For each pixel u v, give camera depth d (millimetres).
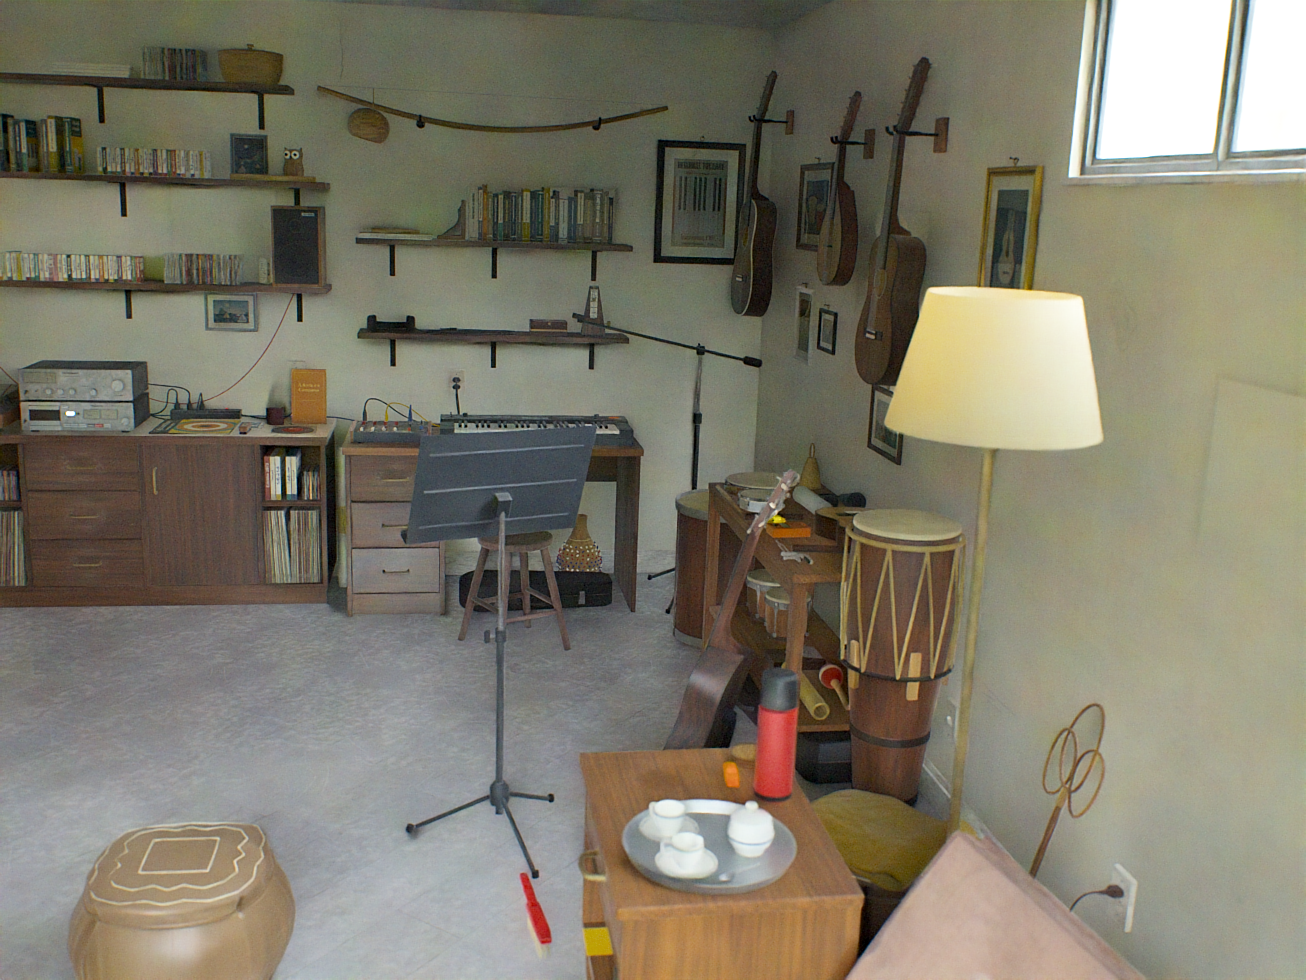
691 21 5403
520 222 5335
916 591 3225
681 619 5054
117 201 5252
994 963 1840
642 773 2610
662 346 5759
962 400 2081
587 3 5015
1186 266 2462
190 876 2646
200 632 4946
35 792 3593
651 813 2370
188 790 3645
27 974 2762
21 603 5147
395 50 5294
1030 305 2058
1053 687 3006
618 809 2451
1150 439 2590
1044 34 3048
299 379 5338
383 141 5267
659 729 4199
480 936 2980
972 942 1895
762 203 5266
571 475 3322
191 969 2546
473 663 4730
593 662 4787
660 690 4536
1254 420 2253
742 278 5363
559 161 5502
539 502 3326
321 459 5171
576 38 5399
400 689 4454
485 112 5407
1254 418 2253
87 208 5239
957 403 2085
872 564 3257
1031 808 3117
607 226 5391
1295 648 2142
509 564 4735
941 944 1943
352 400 5591
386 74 5309
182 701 4275
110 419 5022
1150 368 2590
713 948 2167
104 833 3382
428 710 4282
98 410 5006
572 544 5685
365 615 5221
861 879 2762
